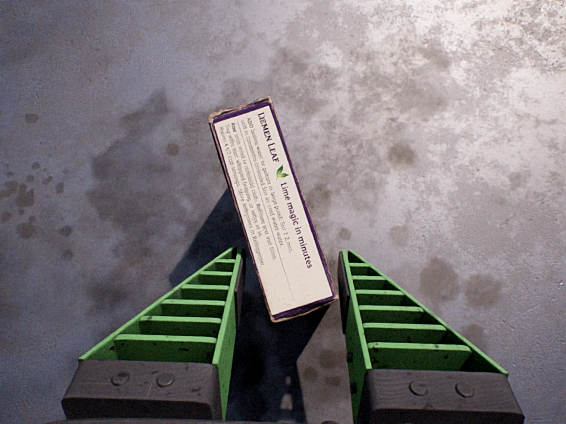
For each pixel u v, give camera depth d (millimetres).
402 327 142
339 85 265
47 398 239
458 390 119
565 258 237
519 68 260
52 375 242
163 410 118
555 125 252
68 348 244
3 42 285
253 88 268
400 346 134
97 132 268
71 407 119
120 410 119
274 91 266
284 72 268
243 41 274
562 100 254
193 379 121
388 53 267
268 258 173
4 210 262
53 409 238
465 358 135
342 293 172
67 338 245
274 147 182
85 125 270
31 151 269
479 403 116
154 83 272
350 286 162
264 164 181
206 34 277
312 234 174
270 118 185
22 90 277
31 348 245
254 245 175
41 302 250
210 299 163
